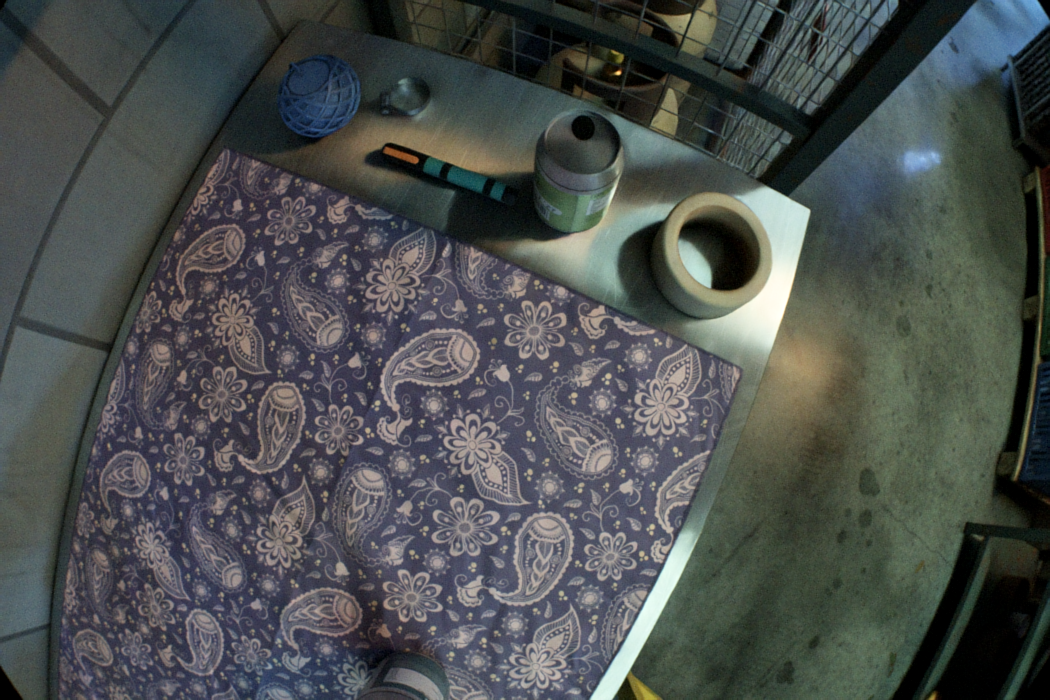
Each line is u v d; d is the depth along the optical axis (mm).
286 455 454
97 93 324
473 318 474
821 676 1173
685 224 476
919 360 1327
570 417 461
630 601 434
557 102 511
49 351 381
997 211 1421
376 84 516
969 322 1348
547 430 459
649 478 452
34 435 379
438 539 443
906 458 1279
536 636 428
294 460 453
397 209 492
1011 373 1319
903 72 371
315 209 492
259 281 480
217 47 446
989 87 1531
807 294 1357
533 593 435
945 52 1548
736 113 1343
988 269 1380
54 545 430
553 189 402
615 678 421
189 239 488
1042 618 709
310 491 449
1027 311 1323
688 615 1219
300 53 526
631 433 458
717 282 482
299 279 480
